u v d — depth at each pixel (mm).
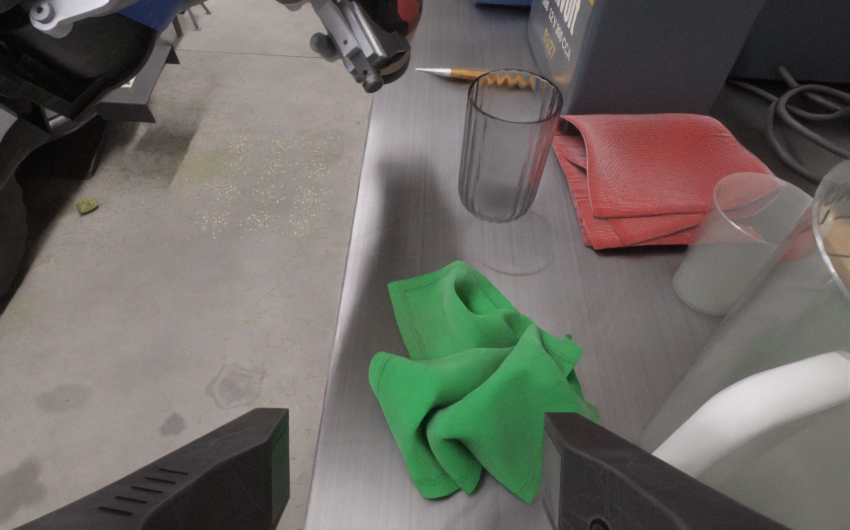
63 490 1094
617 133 456
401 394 294
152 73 1585
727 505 96
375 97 526
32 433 1165
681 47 425
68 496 1087
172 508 97
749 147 497
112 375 1258
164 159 1743
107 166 1712
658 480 105
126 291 1409
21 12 214
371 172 457
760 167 414
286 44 2218
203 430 1182
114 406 1210
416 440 283
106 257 1479
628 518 105
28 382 1239
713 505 96
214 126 1860
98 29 236
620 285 389
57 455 1137
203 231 1552
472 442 277
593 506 114
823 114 534
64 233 1528
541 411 295
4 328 1327
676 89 454
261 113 1916
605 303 378
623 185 432
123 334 1328
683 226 407
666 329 366
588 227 414
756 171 414
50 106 251
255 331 1346
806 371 149
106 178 1677
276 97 1980
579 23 438
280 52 2178
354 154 1791
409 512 286
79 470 1120
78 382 1244
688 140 460
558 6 491
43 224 1547
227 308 1387
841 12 499
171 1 257
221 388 1246
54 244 1502
